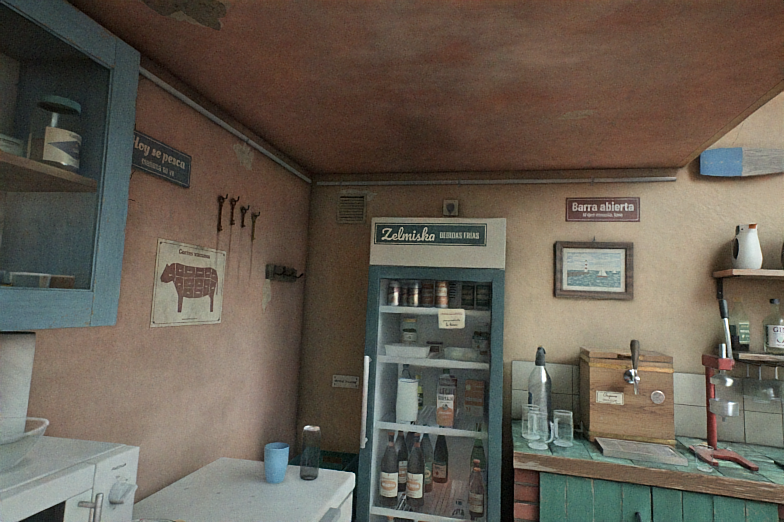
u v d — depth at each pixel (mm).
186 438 1867
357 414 2801
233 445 2195
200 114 1900
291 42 1475
